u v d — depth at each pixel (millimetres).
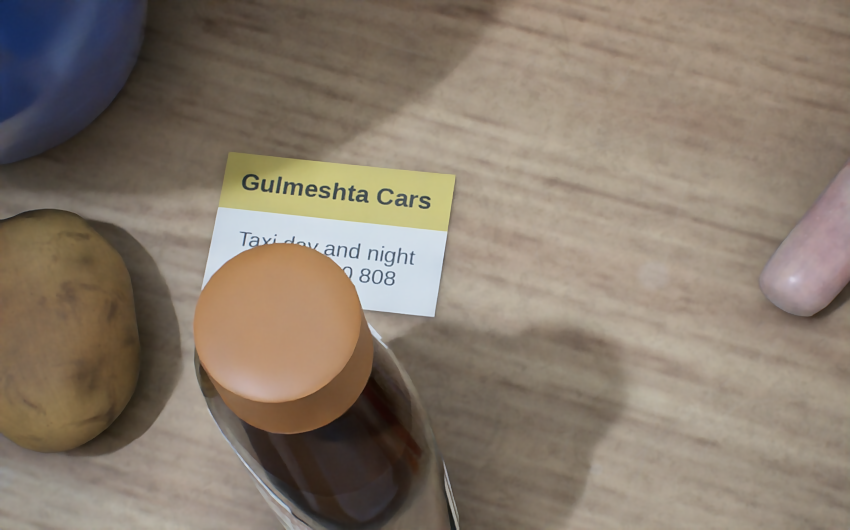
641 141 713
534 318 692
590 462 671
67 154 729
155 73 738
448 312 695
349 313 500
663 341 685
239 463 681
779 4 728
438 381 686
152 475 682
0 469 687
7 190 725
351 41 737
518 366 686
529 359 686
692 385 678
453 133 720
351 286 503
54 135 708
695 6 731
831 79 716
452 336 692
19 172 728
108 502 679
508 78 726
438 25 736
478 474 673
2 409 648
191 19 745
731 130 712
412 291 697
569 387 681
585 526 663
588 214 704
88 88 687
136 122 731
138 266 710
